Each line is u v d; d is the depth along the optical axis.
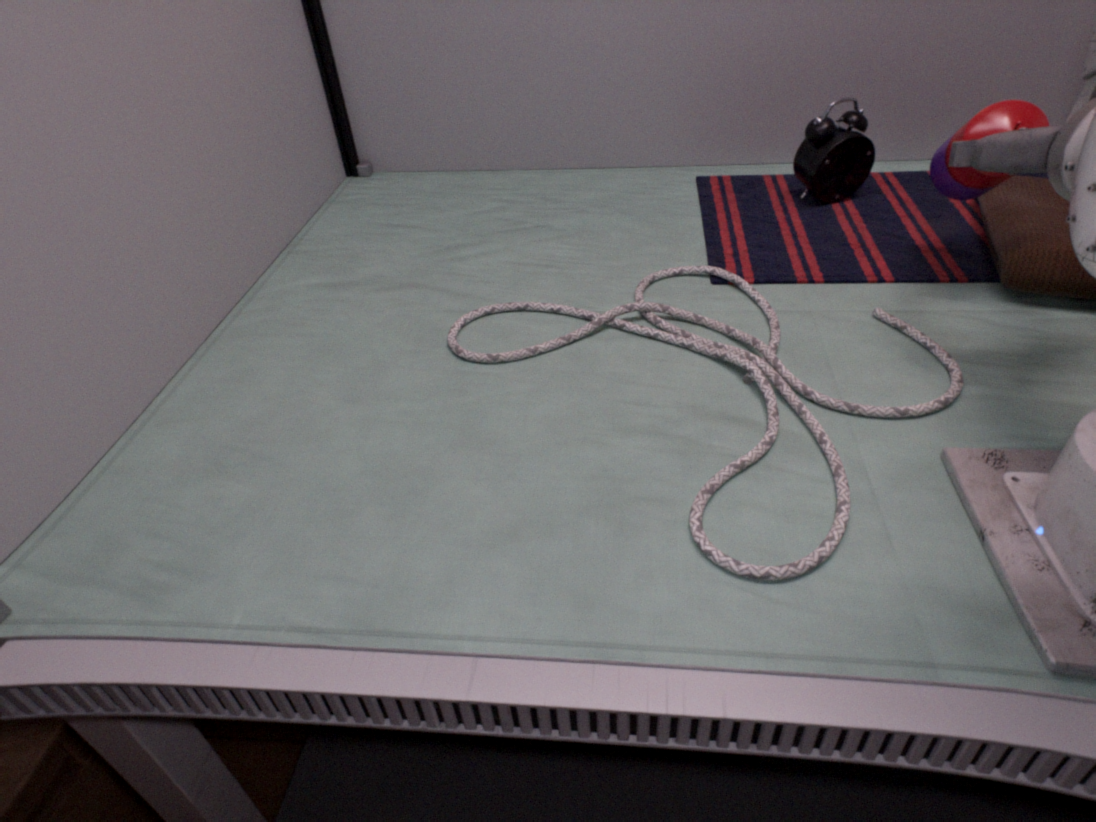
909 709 0.419
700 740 0.443
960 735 0.407
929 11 0.941
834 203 0.950
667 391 0.661
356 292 0.843
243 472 0.607
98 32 0.635
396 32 1.015
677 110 1.045
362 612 0.489
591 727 0.452
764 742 0.436
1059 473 0.474
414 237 0.953
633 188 1.041
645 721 0.435
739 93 1.022
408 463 0.604
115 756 0.634
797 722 0.416
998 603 0.468
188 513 0.573
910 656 0.442
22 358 0.555
